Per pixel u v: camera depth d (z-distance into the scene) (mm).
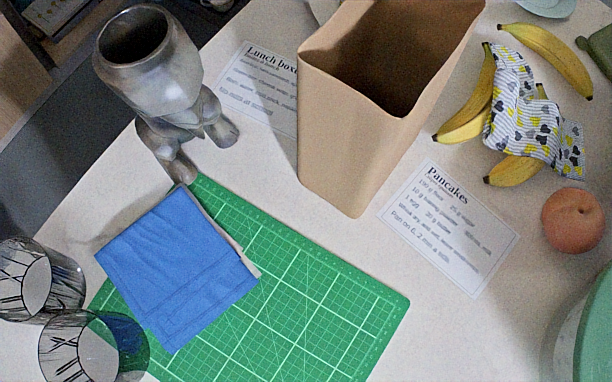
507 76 512
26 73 1388
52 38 1515
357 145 358
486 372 467
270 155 549
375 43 459
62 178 1512
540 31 576
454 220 523
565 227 456
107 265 493
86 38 1573
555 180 542
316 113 356
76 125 1580
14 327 474
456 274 502
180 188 508
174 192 509
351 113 323
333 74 412
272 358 470
